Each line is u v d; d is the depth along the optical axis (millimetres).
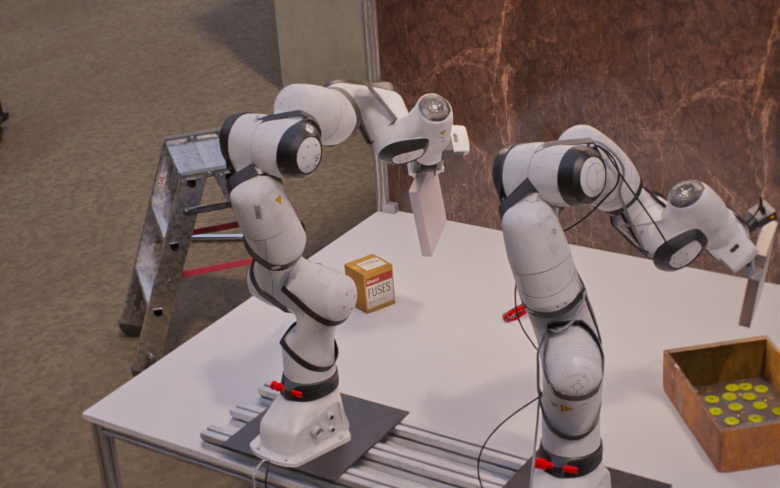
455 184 4048
